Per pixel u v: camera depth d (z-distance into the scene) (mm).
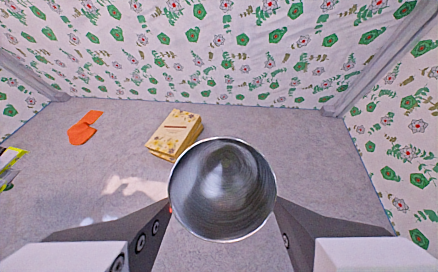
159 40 454
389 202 389
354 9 343
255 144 540
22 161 532
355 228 68
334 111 579
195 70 531
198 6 370
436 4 293
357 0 329
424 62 335
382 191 410
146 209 89
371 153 453
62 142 576
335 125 579
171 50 477
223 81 559
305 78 510
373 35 382
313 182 452
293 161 496
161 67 536
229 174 177
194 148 135
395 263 50
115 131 600
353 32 381
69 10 410
